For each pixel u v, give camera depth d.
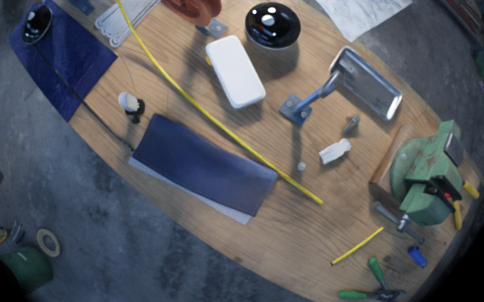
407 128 0.503
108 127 0.551
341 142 0.531
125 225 1.311
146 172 0.526
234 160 0.518
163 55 0.590
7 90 1.492
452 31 1.541
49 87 0.577
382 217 0.504
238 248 0.503
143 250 1.280
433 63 1.479
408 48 1.501
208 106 0.565
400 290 0.447
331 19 1.541
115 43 0.589
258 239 0.506
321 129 0.551
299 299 1.192
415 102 0.559
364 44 1.505
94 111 0.567
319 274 0.481
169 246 1.287
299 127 0.553
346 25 1.532
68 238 1.283
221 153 0.519
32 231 1.280
